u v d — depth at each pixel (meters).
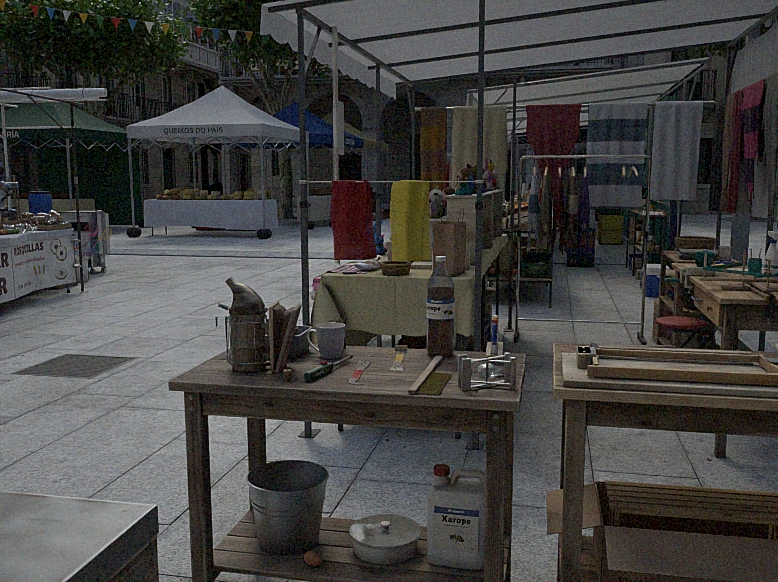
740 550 1.927
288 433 4.034
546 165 6.479
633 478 3.419
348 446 3.836
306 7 3.673
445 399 1.959
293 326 2.221
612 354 2.119
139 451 3.774
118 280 10.090
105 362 5.600
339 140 4.334
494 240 5.959
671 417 1.879
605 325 6.944
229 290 9.172
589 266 11.388
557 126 6.416
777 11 4.755
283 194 22.945
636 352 2.105
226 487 3.332
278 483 2.494
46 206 13.141
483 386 2.058
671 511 2.031
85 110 24.239
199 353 5.881
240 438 3.961
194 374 2.193
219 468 3.549
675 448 3.794
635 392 1.857
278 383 2.093
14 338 6.448
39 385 4.984
